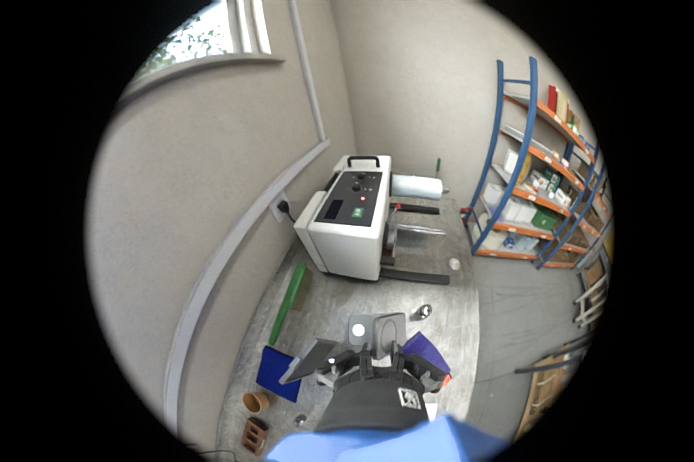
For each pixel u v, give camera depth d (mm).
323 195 405
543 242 735
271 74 261
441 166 1113
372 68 662
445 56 400
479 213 1287
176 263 161
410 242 541
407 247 529
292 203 539
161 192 118
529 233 723
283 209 459
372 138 1130
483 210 1239
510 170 683
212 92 139
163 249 133
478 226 1093
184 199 173
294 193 542
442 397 185
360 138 1158
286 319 412
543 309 520
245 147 295
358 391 62
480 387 431
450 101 673
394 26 319
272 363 304
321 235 333
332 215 338
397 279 454
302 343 358
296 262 556
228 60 107
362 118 1013
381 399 51
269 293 434
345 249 350
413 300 402
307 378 284
